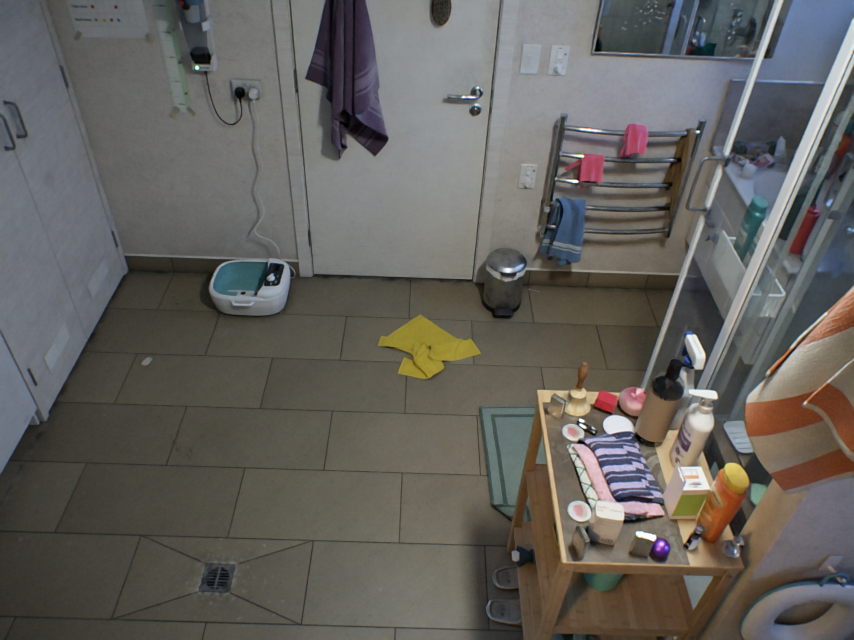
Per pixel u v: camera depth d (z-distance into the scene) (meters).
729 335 1.870
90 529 2.468
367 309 3.417
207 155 3.154
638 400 1.862
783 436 1.291
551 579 1.869
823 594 1.536
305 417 2.889
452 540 2.487
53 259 2.844
